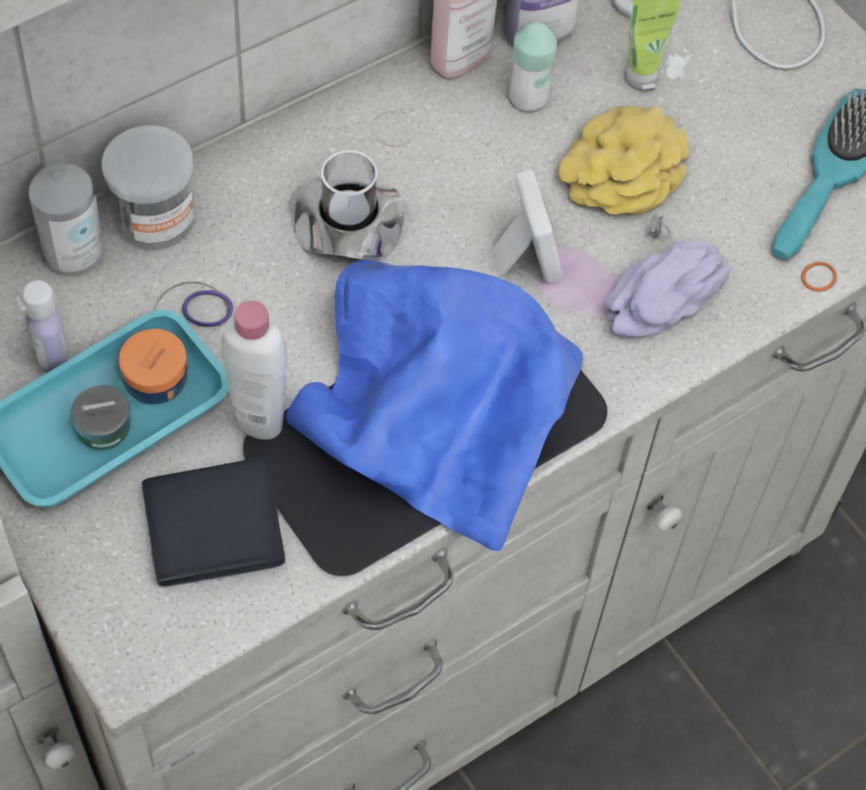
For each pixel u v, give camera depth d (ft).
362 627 5.128
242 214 5.390
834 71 5.823
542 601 6.174
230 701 5.154
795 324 5.282
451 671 6.093
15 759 5.284
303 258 5.315
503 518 4.809
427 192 5.468
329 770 6.205
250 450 4.946
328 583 4.762
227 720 5.203
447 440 4.907
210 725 5.153
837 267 5.397
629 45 5.590
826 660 7.744
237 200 5.417
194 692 4.654
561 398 4.844
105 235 5.326
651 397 5.118
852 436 6.873
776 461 6.603
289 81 5.547
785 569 7.972
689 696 7.627
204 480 4.845
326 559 4.782
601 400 5.087
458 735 6.817
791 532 7.499
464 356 4.884
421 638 5.727
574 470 5.404
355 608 5.136
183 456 4.943
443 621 5.728
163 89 5.217
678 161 5.490
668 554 6.655
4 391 5.024
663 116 5.577
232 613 4.701
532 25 5.436
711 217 5.472
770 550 7.500
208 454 4.950
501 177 5.512
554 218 5.439
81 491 4.869
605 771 7.431
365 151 5.541
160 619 4.681
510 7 5.684
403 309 4.954
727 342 5.231
